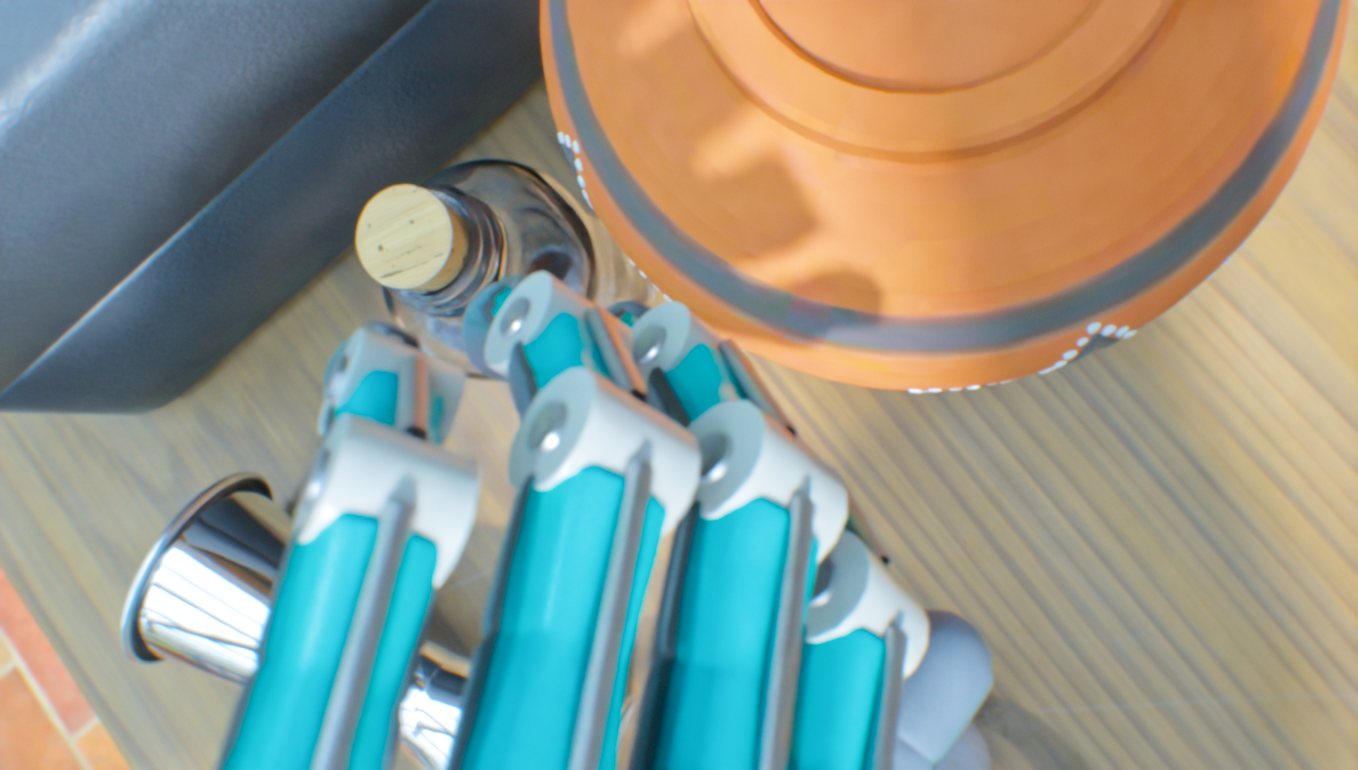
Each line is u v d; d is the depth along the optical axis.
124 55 0.172
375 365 0.083
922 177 0.141
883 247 0.145
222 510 0.249
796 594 0.083
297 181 0.236
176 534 0.242
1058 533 0.249
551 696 0.070
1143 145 0.138
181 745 0.286
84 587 0.293
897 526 0.255
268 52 0.194
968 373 0.160
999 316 0.149
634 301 0.118
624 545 0.076
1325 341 0.240
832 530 0.091
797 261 0.149
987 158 0.139
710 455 0.090
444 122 0.257
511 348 0.095
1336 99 0.242
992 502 0.252
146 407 0.278
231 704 0.284
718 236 0.153
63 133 0.177
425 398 0.079
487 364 0.105
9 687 1.305
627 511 0.077
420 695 0.239
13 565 0.297
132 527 0.291
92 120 0.179
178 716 0.286
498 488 0.273
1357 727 0.236
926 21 0.138
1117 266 0.146
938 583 0.253
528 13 0.242
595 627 0.073
